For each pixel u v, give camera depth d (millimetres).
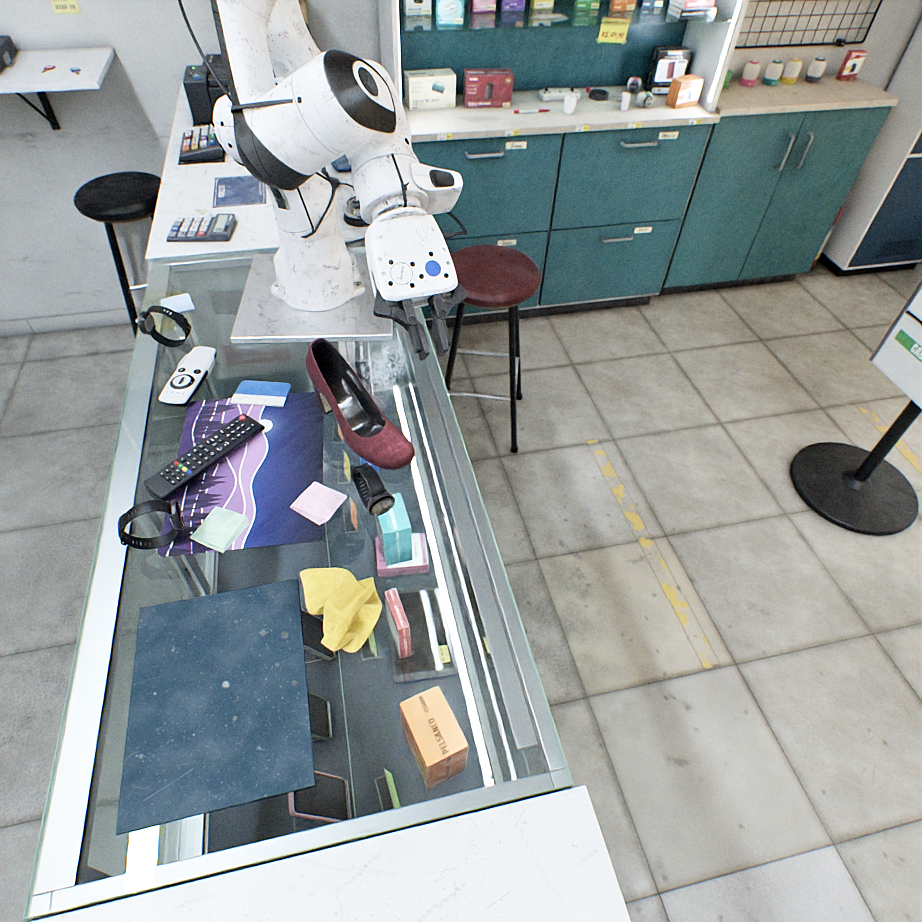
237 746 684
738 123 2386
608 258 2639
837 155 2584
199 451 950
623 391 2530
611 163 2328
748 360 2686
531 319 2850
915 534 2080
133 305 2590
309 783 660
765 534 2065
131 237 2494
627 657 1763
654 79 2363
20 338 2666
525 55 2311
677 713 1661
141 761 671
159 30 2030
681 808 1507
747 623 1844
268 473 950
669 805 1511
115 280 2609
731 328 2841
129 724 696
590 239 2551
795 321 2891
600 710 1661
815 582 1945
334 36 2147
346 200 1563
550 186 2342
